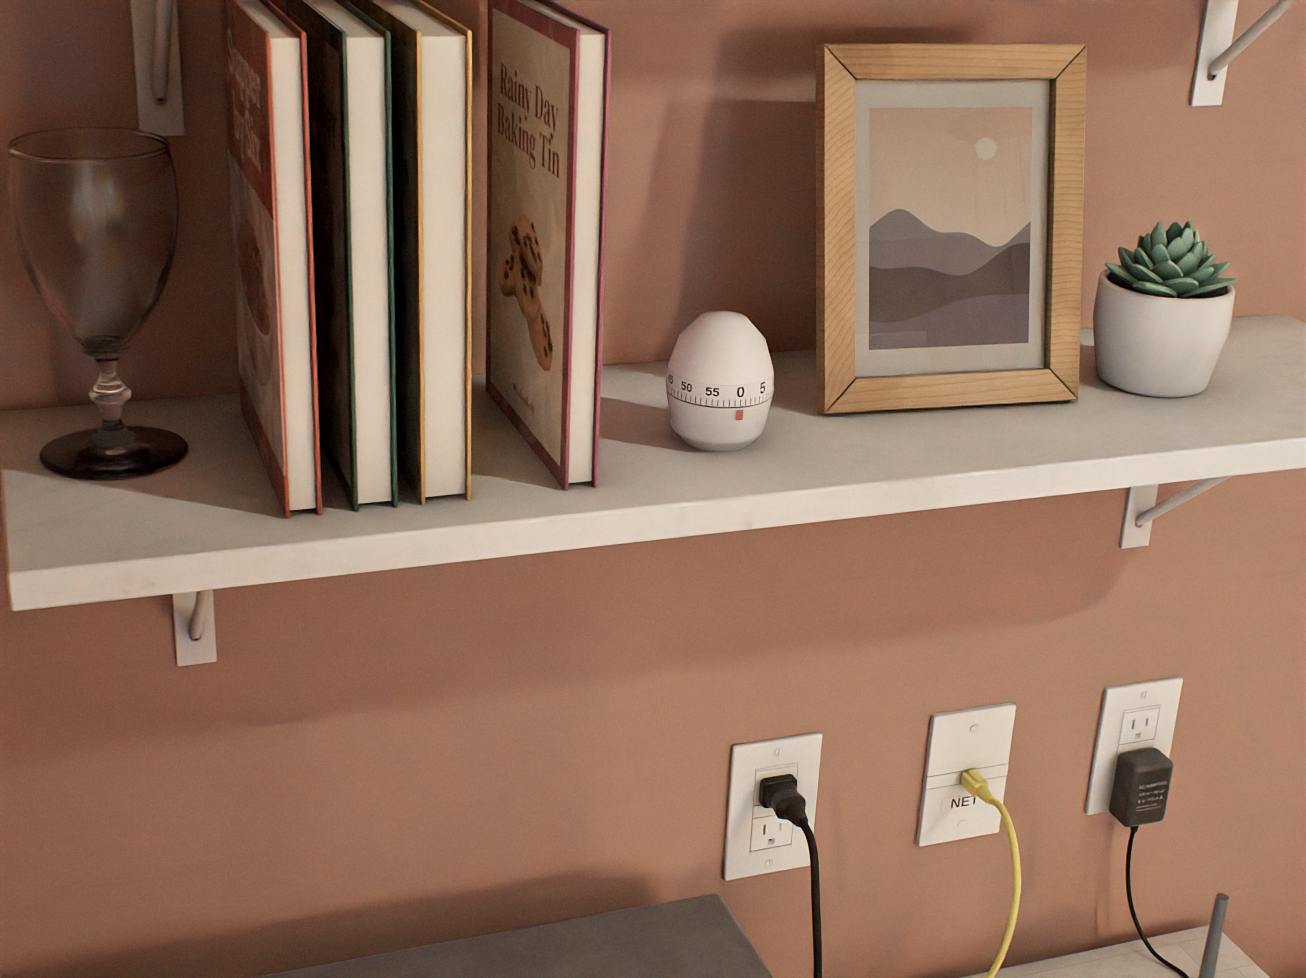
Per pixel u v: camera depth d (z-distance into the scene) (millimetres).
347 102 806
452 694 1166
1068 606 1319
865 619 1259
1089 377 1128
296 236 825
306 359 849
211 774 1128
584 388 905
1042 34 1129
